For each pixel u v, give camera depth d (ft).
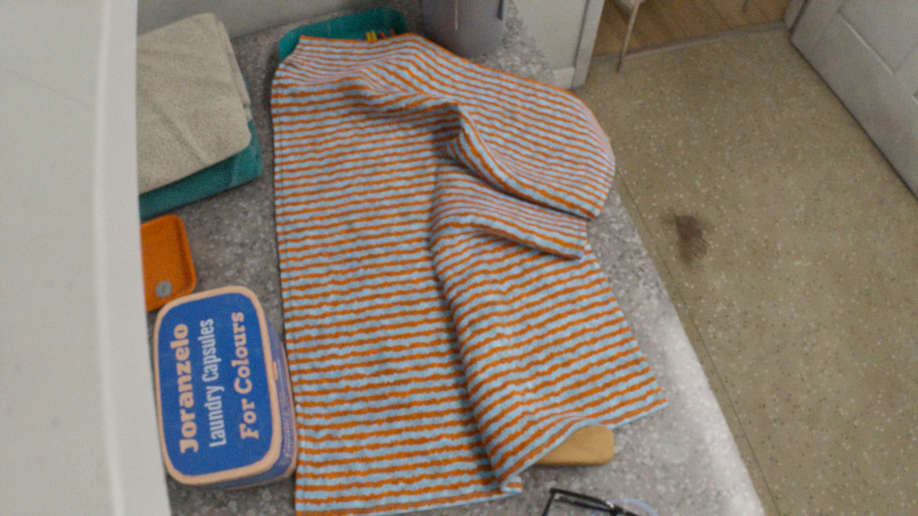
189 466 1.556
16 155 0.377
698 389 1.953
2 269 0.336
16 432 0.289
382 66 2.467
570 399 1.933
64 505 0.272
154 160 2.089
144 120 2.104
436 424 1.909
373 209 2.273
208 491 1.827
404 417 1.913
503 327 1.993
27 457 0.283
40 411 0.294
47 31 0.436
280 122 2.474
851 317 5.153
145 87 2.184
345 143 2.419
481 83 2.571
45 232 0.347
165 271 2.181
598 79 6.516
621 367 1.986
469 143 2.221
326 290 2.139
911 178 5.720
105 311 0.326
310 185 2.346
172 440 1.589
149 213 2.249
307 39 2.652
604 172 2.339
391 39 2.601
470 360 1.915
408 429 1.901
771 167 5.947
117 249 0.365
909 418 4.679
